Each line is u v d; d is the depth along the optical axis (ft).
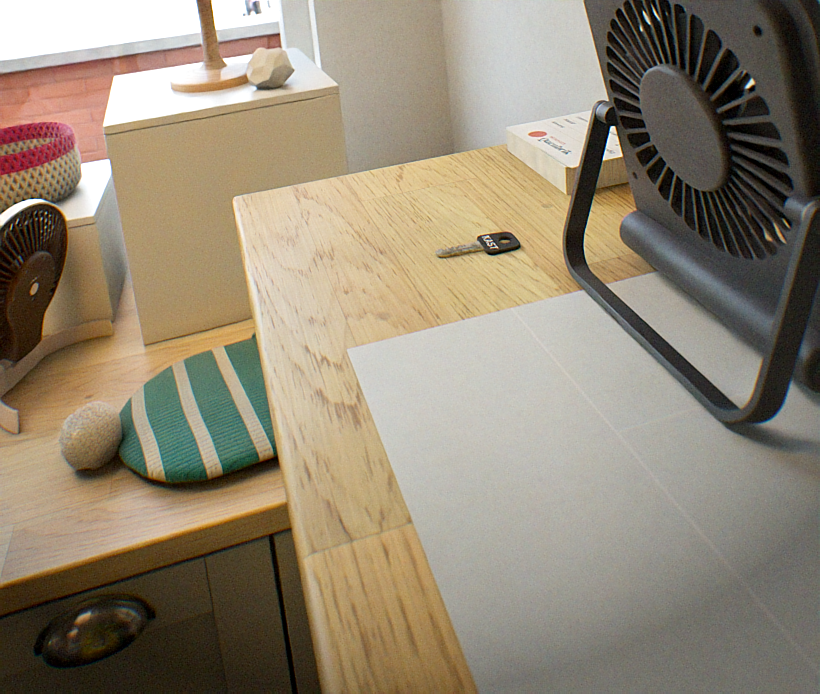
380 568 0.795
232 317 3.283
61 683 2.231
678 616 0.709
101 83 10.083
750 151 0.957
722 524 0.802
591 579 0.756
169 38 10.145
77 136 10.123
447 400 1.040
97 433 2.440
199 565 2.252
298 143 3.235
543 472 0.897
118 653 2.262
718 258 1.127
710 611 0.711
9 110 9.842
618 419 0.970
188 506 2.305
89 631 2.125
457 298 1.297
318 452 0.971
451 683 0.674
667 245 1.221
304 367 1.150
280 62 3.272
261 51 3.320
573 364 1.087
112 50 9.982
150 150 3.056
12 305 2.829
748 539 0.781
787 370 0.881
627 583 0.747
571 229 1.343
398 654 0.704
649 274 1.304
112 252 3.569
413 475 0.913
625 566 0.766
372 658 0.703
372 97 4.739
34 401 2.894
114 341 3.248
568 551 0.789
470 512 0.851
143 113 3.114
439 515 0.851
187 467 2.361
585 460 0.908
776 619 0.697
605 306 1.195
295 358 1.175
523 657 0.687
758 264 1.027
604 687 0.655
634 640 0.692
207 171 3.140
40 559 2.168
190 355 3.087
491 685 0.666
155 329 3.190
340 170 3.314
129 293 3.649
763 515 0.808
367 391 1.076
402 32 4.714
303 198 1.800
